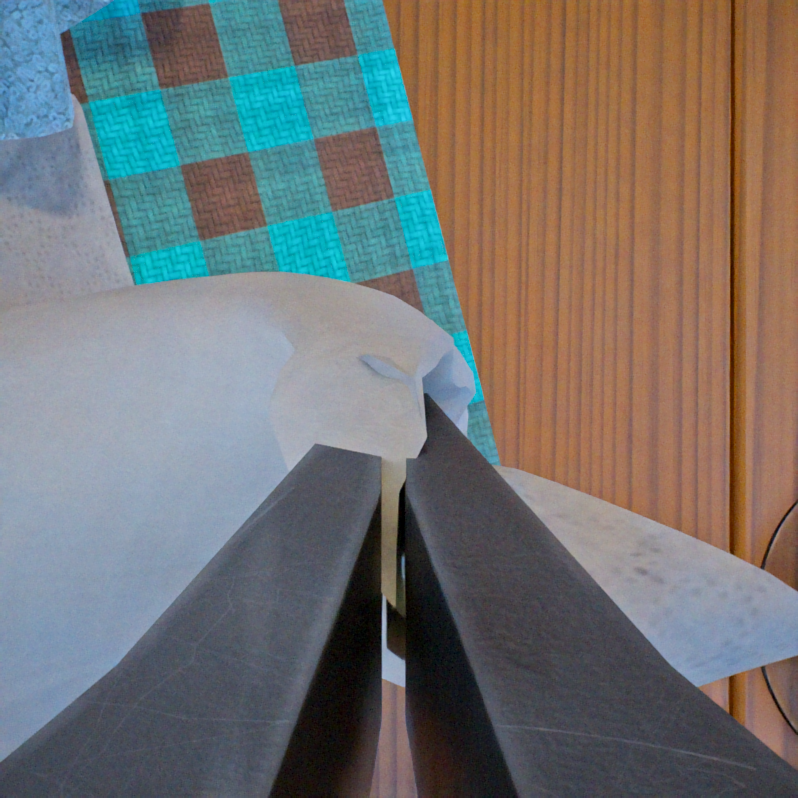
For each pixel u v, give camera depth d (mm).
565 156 421
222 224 376
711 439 434
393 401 117
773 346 445
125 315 141
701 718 87
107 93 366
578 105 424
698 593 136
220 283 141
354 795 110
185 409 131
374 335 122
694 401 433
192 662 92
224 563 102
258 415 128
